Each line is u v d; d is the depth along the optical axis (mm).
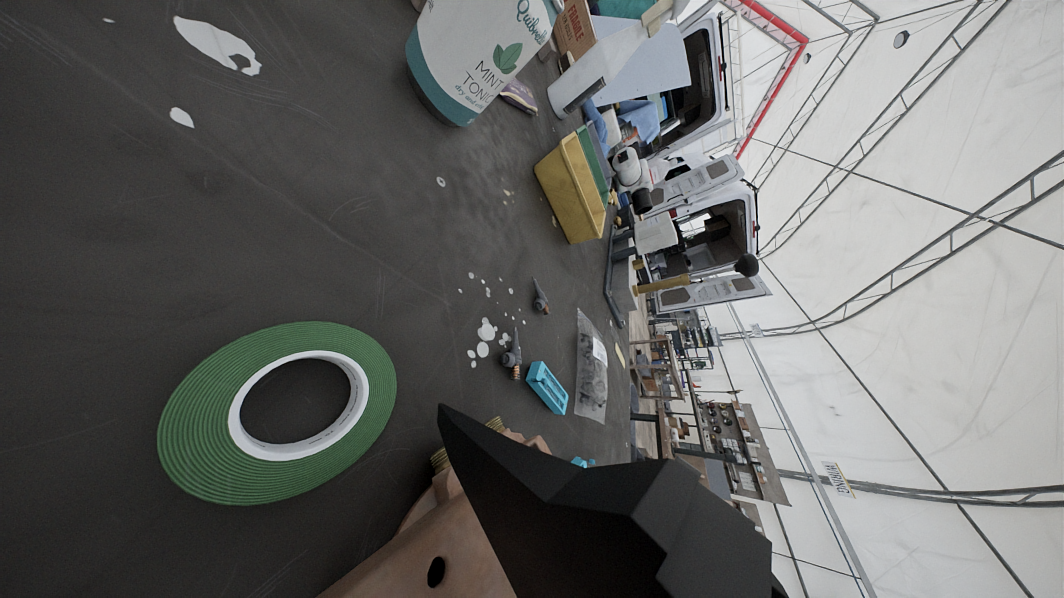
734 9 8868
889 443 4032
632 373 4447
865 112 6135
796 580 3589
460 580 70
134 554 59
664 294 5500
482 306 188
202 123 84
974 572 2942
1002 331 3405
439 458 119
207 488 60
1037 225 3316
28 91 59
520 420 197
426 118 180
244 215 89
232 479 63
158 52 79
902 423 4055
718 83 4157
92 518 55
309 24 122
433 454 122
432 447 131
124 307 65
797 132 8244
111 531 57
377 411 96
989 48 4168
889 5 5848
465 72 155
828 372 5176
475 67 152
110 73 70
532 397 218
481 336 180
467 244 189
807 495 4126
